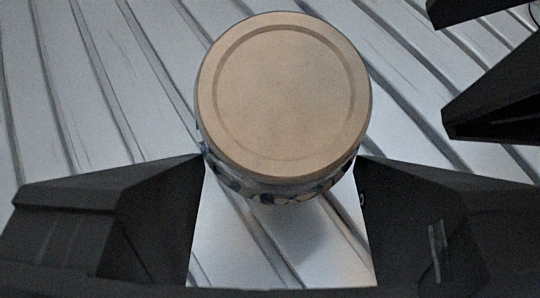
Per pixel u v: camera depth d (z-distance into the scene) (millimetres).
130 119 252
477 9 110
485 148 231
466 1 108
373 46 278
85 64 282
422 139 236
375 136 239
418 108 249
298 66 112
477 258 58
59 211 63
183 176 118
